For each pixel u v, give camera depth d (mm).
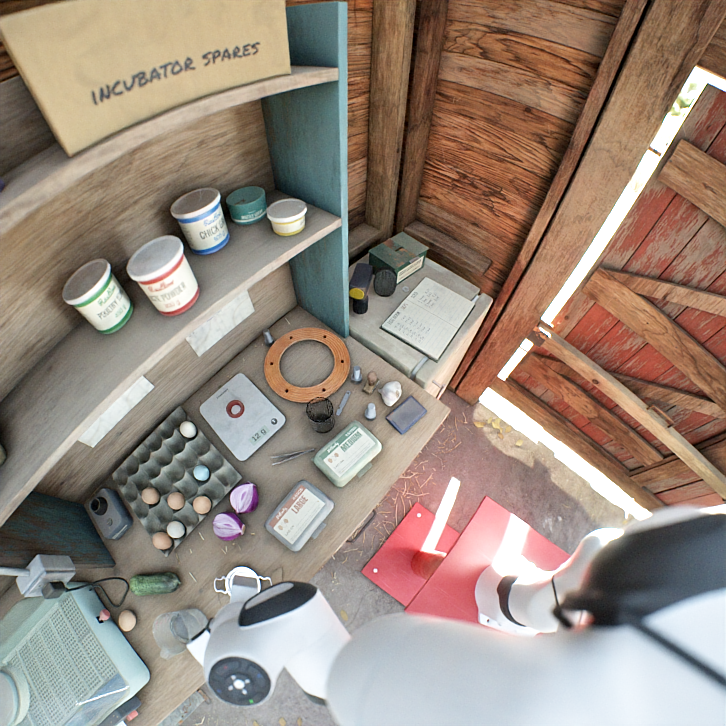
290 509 644
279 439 796
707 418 808
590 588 116
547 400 1486
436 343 941
